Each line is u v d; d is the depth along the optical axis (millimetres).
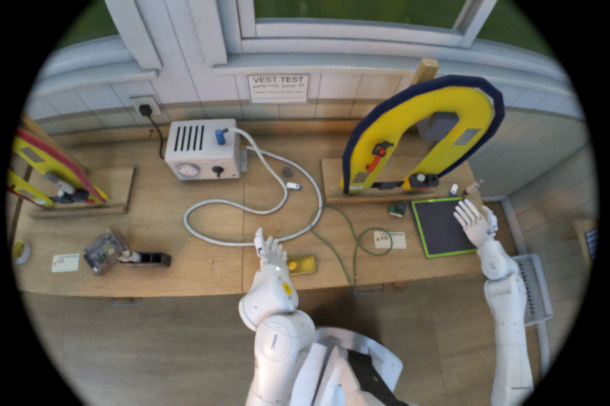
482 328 1596
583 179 1268
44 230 812
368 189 933
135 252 748
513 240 1860
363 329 1567
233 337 1505
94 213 838
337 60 755
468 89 485
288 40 718
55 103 758
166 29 607
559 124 1063
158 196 892
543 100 916
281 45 731
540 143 1222
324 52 764
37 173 897
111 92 767
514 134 1143
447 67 785
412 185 809
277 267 552
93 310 1493
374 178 828
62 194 698
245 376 1425
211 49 670
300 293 1630
